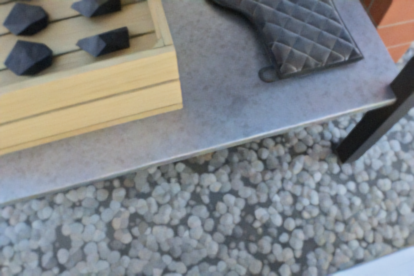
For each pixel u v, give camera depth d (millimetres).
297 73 465
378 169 683
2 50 484
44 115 388
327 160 690
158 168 683
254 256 624
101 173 432
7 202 421
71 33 494
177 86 412
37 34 494
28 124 394
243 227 643
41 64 459
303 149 698
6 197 420
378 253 626
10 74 470
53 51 483
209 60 492
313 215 651
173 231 640
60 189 430
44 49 461
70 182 428
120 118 446
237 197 663
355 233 639
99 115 420
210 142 448
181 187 669
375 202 660
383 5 588
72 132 442
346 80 482
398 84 461
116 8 502
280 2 495
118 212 651
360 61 493
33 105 366
